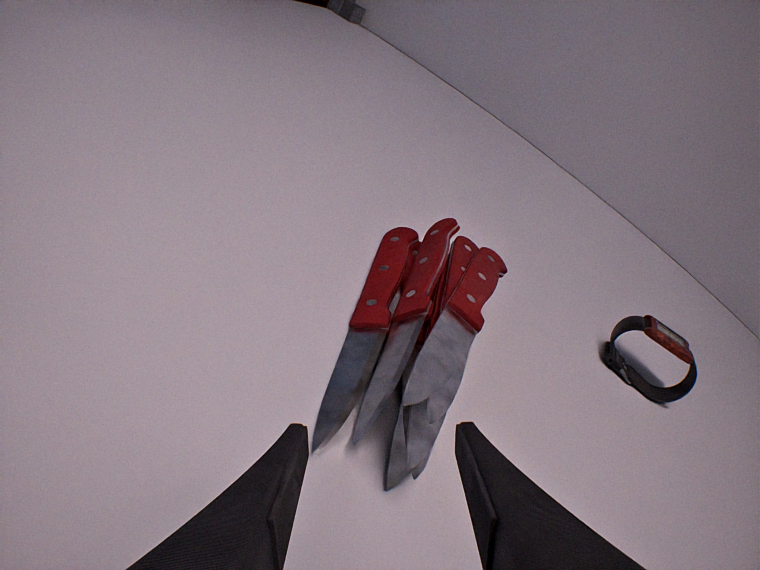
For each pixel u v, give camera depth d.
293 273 0.324
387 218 0.431
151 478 0.189
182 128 0.402
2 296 0.216
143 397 0.215
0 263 0.229
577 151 0.817
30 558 0.145
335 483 0.224
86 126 0.348
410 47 0.983
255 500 0.091
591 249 0.599
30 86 0.356
